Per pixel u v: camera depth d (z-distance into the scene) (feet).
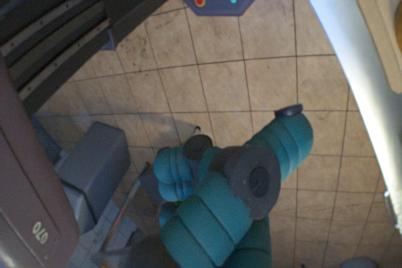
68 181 5.745
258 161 0.216
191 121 5.943
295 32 4.025
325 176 5.427
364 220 5.717
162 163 0.360
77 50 1.368
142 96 6.053
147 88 5.856
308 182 5.703
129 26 1.800
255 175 0.212
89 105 6.977
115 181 6.951
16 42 0.963
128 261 0.192
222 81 5.058
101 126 7.050
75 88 6.795
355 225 5.924
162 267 0.181
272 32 4.164
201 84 5.277
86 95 6.785
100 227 9.057
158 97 5.891
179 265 0.187
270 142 0.232
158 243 0.197
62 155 8.855
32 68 1.088
